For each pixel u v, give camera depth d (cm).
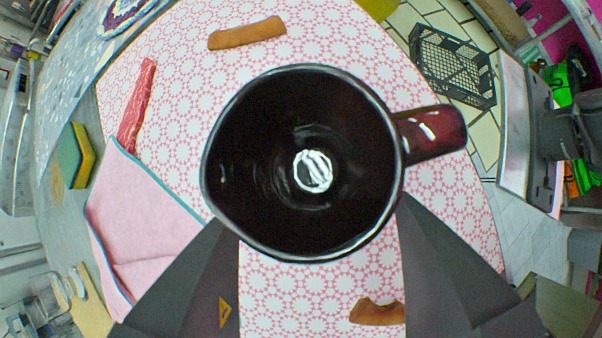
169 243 18.8
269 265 18.0
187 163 18.7
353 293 17.4
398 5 95.6
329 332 17.6
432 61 99.2
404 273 8.6
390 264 17.0
